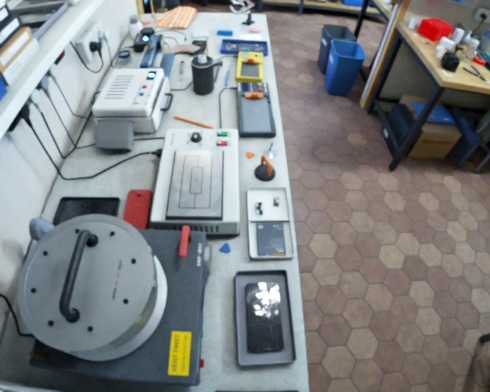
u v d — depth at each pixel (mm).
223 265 683
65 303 385
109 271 460
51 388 499
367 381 1270
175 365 471
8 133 604
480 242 1733
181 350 487
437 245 1714
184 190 697
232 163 767
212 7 3549
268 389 533
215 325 604
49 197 764
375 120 2366
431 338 1386
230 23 1397
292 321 594
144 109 836
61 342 387
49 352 462
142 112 842
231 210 686
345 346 1370
